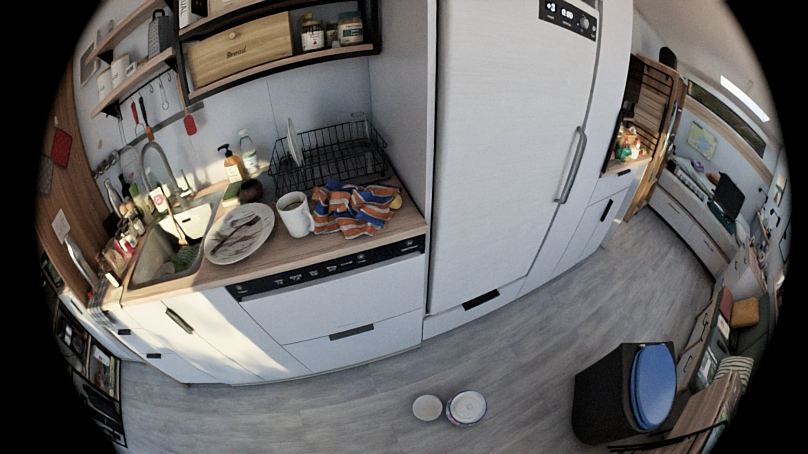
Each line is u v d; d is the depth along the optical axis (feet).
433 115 1.684
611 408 1.887
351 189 2.454
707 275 4.121
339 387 3.533
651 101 4.296
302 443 2.595
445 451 2.657
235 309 1.981
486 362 3.887
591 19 1.368
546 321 4.395
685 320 3.356
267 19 1.573
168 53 1.214
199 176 2.699
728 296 1.939
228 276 1.700
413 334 3.656
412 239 2.282
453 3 1.121
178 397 2.430
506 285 3.907
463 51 1.355
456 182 2.024
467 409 2.832
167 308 1.570
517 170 2.215
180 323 1.690
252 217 2.247
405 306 2.993
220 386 3.045
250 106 2.544
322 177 2.633
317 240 2.047
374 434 2.903
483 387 3.521
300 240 2.044
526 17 1.283
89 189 1.256
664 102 3.845
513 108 1.767
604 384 2.360
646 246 5.666
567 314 4.444
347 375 3.724
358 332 2.888
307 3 1.979
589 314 4.346
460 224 2.366
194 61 1.437
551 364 3.665
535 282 4.408
